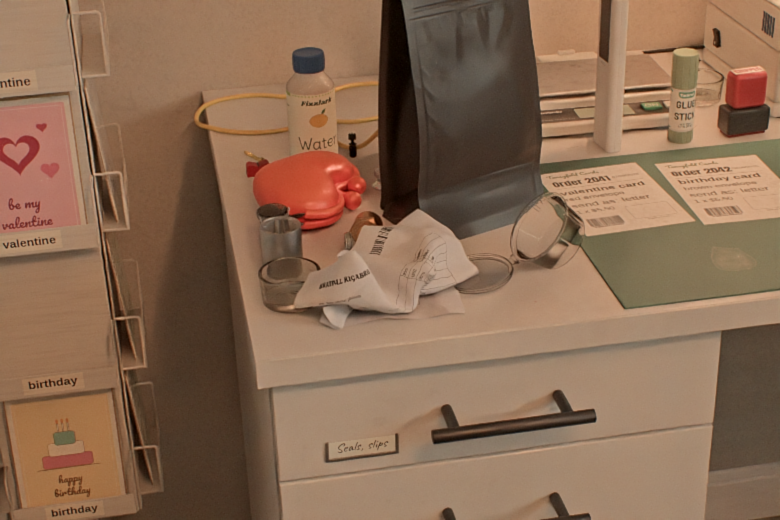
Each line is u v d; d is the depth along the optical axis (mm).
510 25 1221
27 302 1372
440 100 1190
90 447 1446
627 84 1494
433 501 1187
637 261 1194
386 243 1161
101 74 1286
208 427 1824
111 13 1552
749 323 1141
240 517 1900
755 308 1135
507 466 1185
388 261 1131
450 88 1193
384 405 1133
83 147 1309
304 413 1122
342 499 1168
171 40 1579
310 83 1388
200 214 1683
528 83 1241
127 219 1354
